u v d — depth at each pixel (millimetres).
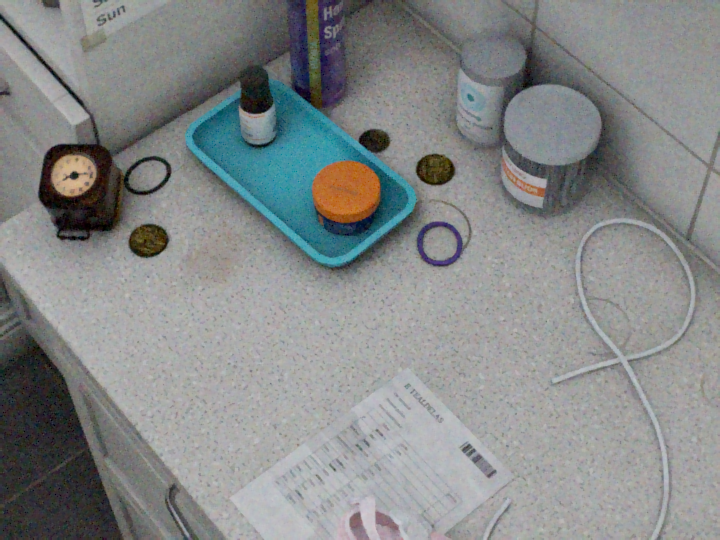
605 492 1016
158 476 1250
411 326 1103
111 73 1144
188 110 1248
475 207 1174
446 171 1193
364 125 1228
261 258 1143
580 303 1115
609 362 1077
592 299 1117
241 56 1249
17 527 1917
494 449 1038
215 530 1015
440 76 1263
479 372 1078
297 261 1141
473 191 1184
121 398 1065
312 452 1036
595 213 1169
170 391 1069
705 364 1080
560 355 1086
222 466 1031
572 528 999
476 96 1161
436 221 1161
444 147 1213
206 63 1221
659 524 995
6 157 1486
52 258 1145
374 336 1098
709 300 1116
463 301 1117
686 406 1058
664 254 1144
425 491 1017
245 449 1039
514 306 1114
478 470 1027
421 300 1118
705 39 990
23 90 1264
